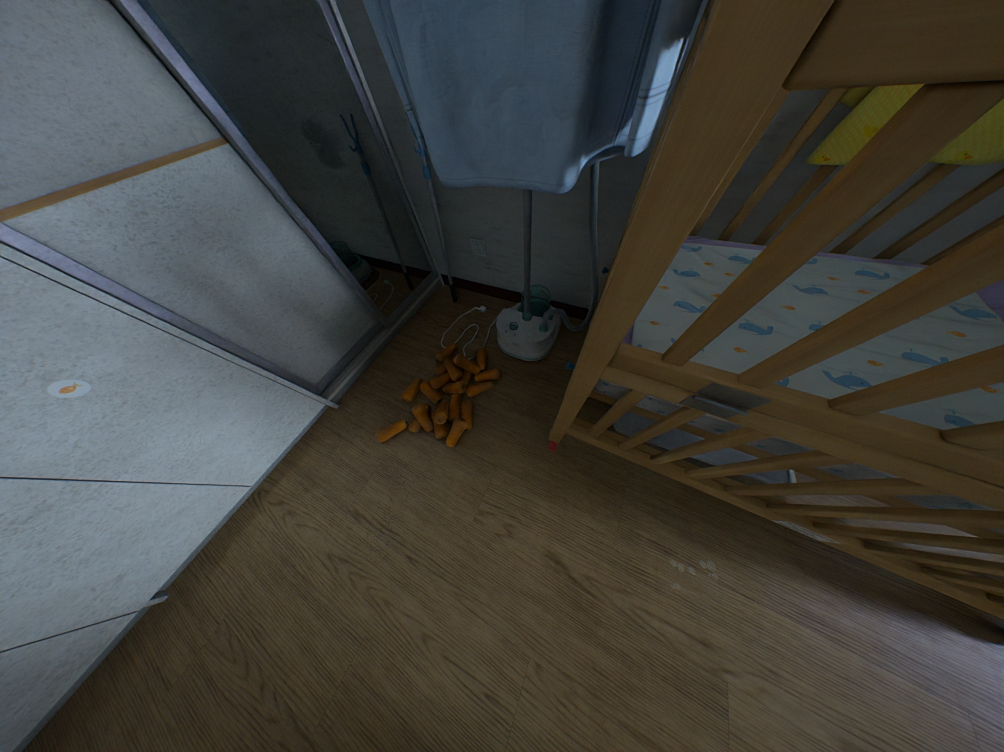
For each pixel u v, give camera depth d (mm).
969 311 403
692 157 125
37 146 392
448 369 988
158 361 550
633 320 229
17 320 400
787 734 486
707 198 135
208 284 613
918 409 328
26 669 524
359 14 629
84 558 546
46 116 391
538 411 932
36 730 593
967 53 83
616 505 734
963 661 512
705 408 304
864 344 392
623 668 556
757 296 178
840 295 453
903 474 250
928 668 512
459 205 967
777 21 88
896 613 558
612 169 658
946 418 318
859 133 390
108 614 611
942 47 84
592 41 294
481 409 963
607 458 811
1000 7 76
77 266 450
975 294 423
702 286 502
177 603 715
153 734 576
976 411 320
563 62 313
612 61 345
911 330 394
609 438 604
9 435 425
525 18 309
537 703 541
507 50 340
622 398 392
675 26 254
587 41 291
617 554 670
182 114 501
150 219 508
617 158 635
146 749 564
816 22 85
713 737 493
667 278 529
